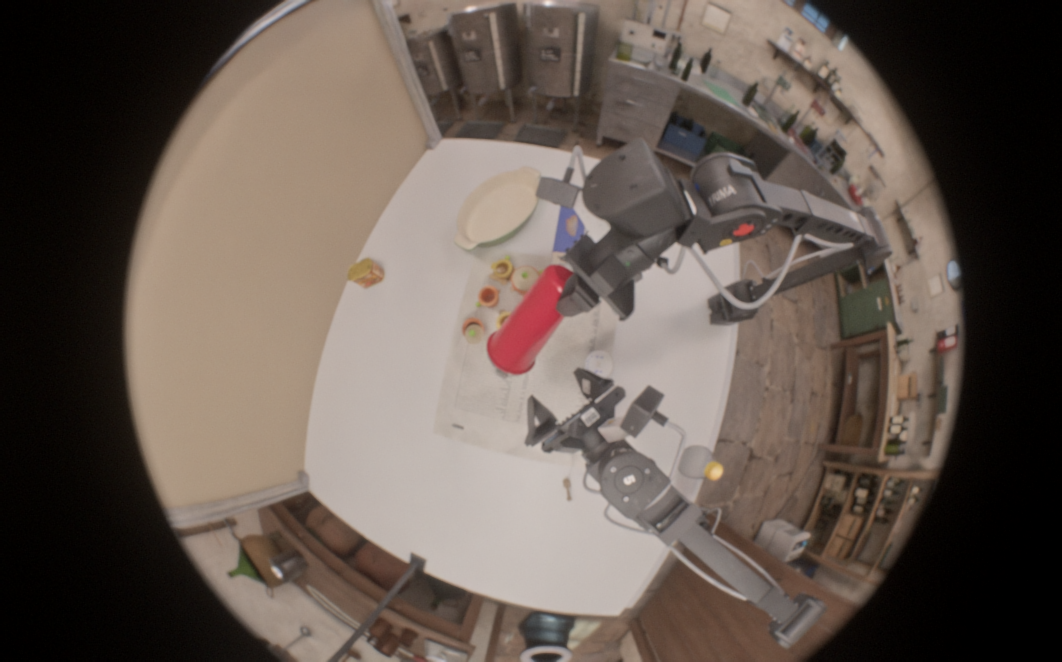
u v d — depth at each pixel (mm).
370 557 772
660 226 179
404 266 700
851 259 204
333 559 543
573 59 1062
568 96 1413
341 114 363
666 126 1492
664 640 587
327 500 539
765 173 1245
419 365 639
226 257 218
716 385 614
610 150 1812
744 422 1347
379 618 383
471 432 603
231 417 263
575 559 520
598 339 646
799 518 1076
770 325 1481
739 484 1251
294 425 529
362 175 576
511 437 600
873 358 965
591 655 877
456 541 533
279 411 463
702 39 689
